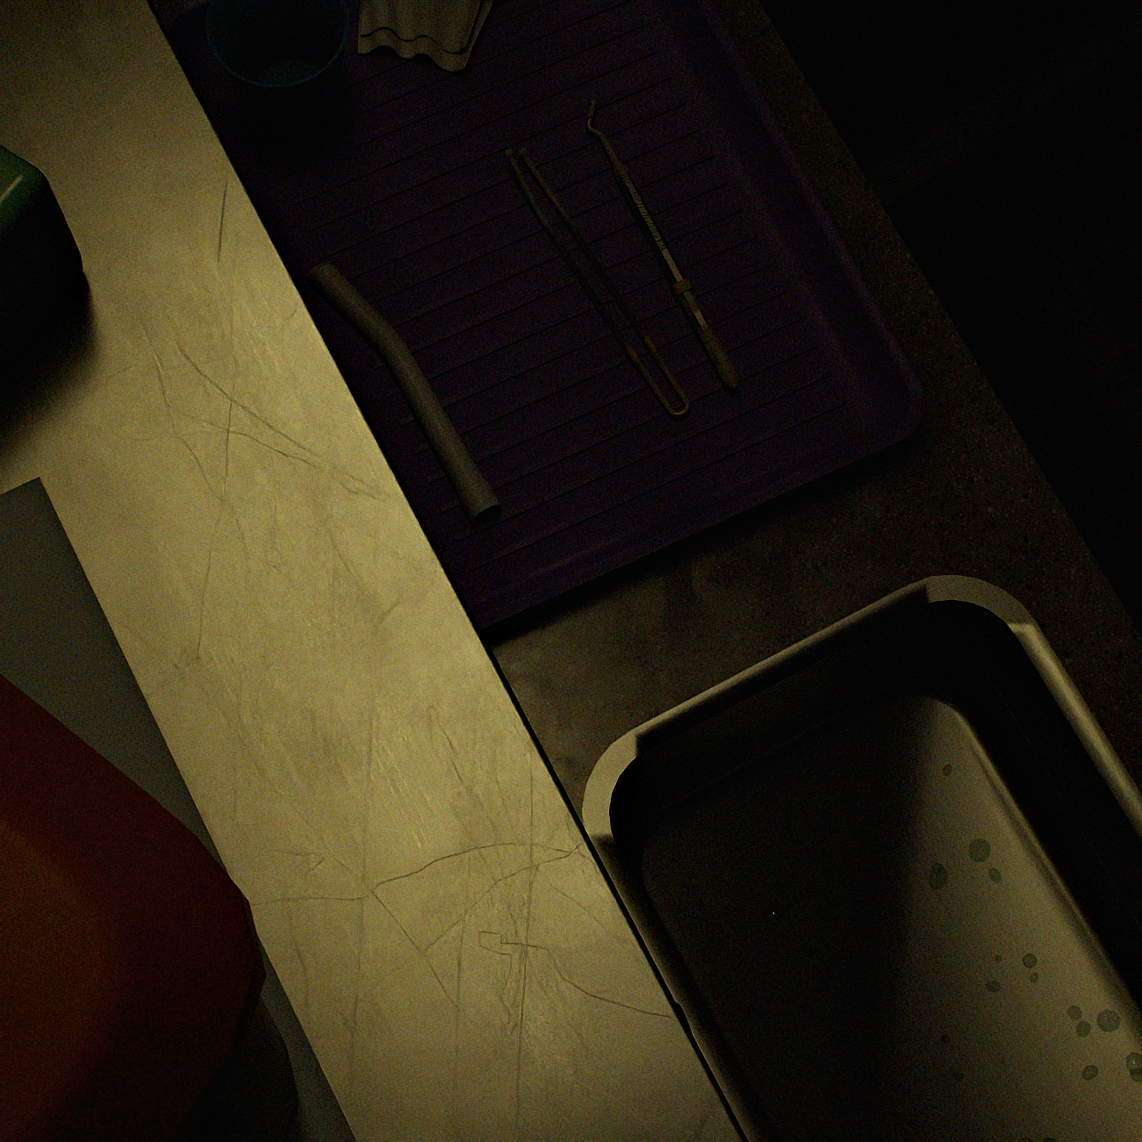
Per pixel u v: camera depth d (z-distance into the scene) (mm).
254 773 658
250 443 685
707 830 1117
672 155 1215
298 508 679
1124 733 1133
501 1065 635
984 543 1160
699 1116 632
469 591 1149
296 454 684
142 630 669
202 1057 441
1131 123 2231
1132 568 2109
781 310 1191
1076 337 2171
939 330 1191
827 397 1178
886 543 1160
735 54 1209
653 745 1029
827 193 1212
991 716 1114
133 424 686
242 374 691
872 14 2263
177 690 664
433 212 1206
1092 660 1143
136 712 662
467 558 1154
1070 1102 1082
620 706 1137
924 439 1175
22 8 724
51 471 682
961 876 1111
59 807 442
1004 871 1111
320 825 654
